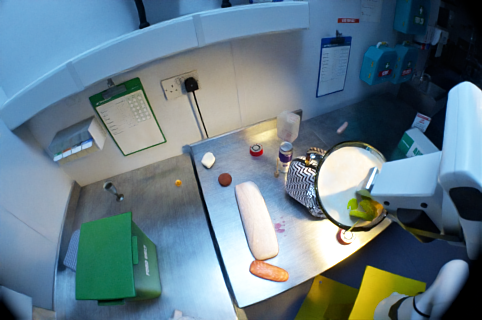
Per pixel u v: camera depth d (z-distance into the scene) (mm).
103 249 401
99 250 398
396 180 119
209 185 755
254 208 597
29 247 388
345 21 716
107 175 872
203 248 576
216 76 741
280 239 551
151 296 413
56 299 368
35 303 279
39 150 613
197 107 771
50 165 668
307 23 592
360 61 903
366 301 431
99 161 805
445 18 2263
